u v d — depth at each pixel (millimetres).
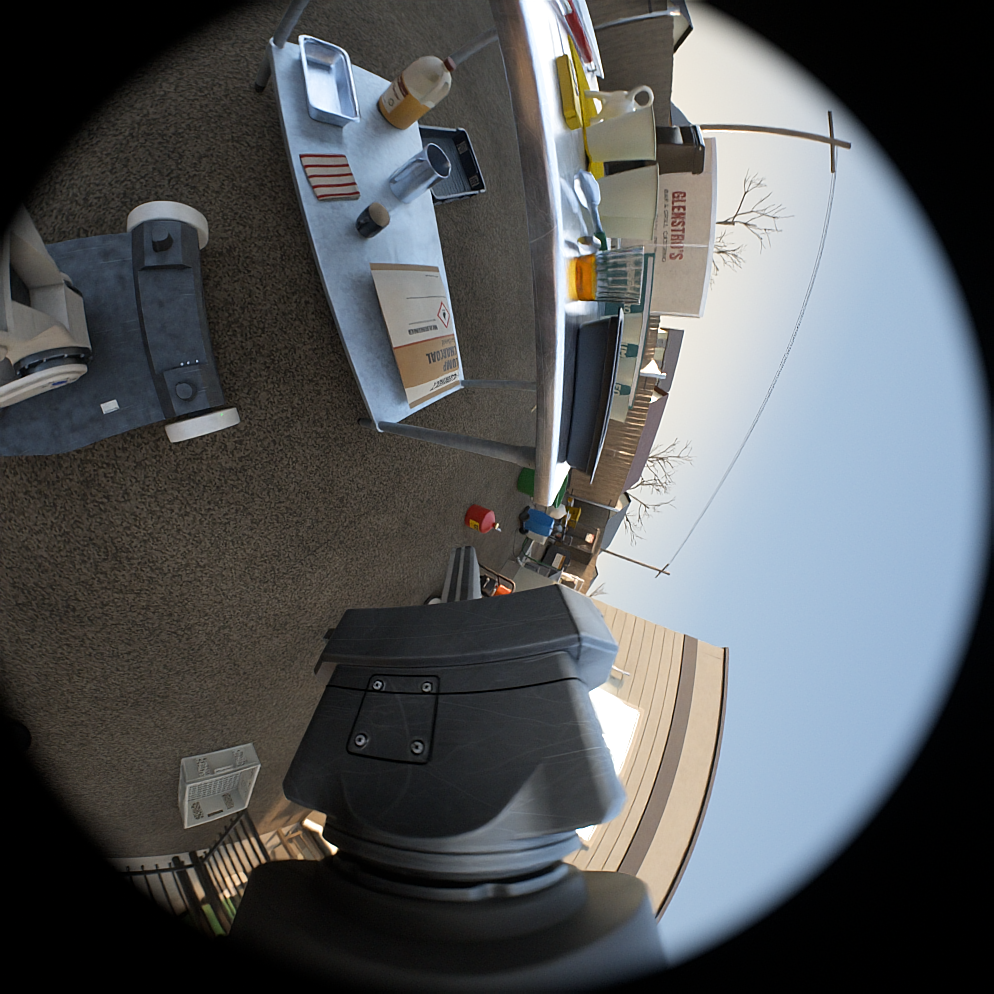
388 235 555
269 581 717
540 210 158
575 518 7870
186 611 447
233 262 360
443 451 1461
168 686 345
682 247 2075
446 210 844
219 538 544
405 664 55
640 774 1049
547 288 212
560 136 109
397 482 1204
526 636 56
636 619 2323
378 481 1095
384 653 58
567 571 6929
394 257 608
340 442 872
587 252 262
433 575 1765
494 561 2957
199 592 489
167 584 398
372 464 1038
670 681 1642
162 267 175
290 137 199
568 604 64
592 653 53
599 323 262
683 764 960
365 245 516
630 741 1327
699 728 1154
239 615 615
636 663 1927
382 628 68
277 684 762
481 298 1313
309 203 340
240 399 524
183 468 425
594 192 166
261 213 344
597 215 211
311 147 250
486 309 1391
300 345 626
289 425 681
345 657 57
